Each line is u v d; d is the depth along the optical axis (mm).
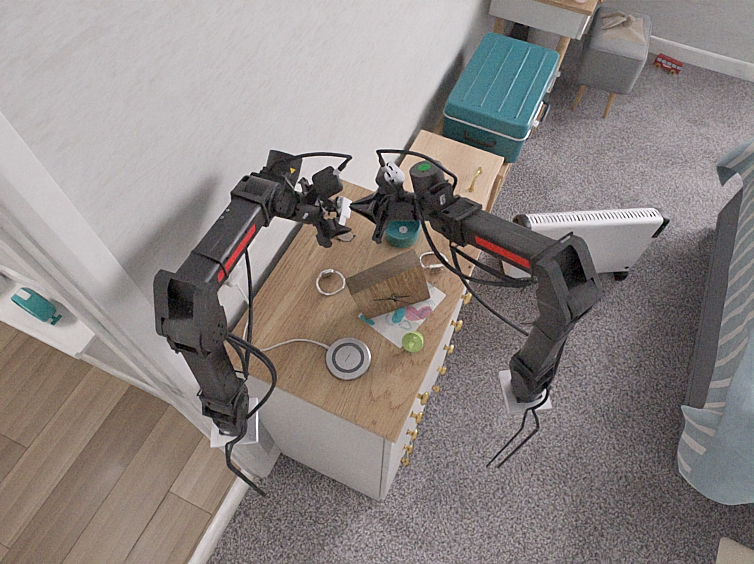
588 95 3094
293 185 964
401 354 1185
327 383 1148
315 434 1434
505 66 2213
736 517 1962
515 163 2816
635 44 2648
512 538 1912
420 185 959
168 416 2104
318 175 983
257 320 1219
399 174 992
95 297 765
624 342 2308
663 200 2712
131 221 789
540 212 2656
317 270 1290
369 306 1172
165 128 781
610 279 2468
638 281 2465
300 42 1046
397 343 1198
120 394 2144
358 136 1555
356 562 1863
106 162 701
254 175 941
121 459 2018
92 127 658
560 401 2170
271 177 935
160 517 1920
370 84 1485
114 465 2007
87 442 2047
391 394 1138
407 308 1243
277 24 948
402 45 1610
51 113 599
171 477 1989
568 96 3087
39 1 538
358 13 1240
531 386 1070
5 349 2230
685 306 2403
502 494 1985
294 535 1901
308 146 1262
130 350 958
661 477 2029
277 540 1892
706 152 2886
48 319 1332
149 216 823
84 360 2199
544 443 2083
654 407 2165
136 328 878
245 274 1209
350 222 1364
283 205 919
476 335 2309
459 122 2146
